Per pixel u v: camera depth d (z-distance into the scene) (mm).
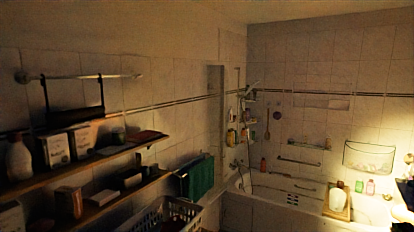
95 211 1171
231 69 2746
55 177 964
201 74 2198
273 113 2984
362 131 2587
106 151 1243
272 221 2512
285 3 2065
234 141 2786
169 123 1865
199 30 2110
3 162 971
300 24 2710
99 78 1233
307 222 2324
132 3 1450
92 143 1181
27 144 1035
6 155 900
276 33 2859
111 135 1405
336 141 2734
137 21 1497
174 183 2002
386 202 2485
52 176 967
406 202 884
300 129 2912
